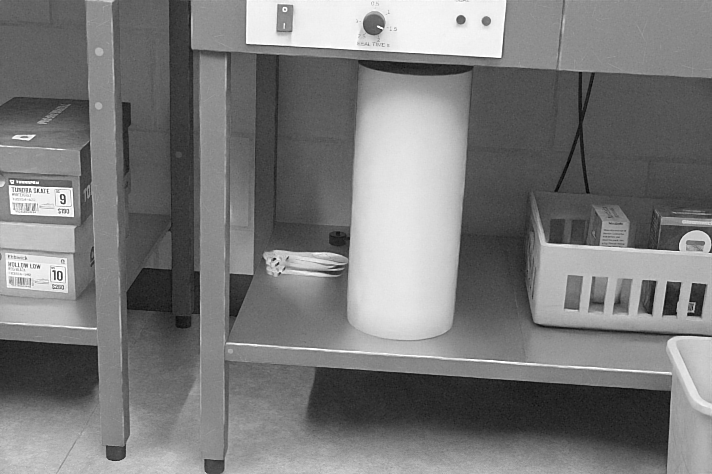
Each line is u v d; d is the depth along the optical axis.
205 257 1.749
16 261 1.912
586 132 2.302
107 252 1.779
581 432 2.067
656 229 1.917
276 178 2.323
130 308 2.494
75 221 1.887
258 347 1.795
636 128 2.292
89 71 1.685
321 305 1.954
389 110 1.718
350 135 2.336
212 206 1.721
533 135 2.311
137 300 2.486
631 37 1.587
